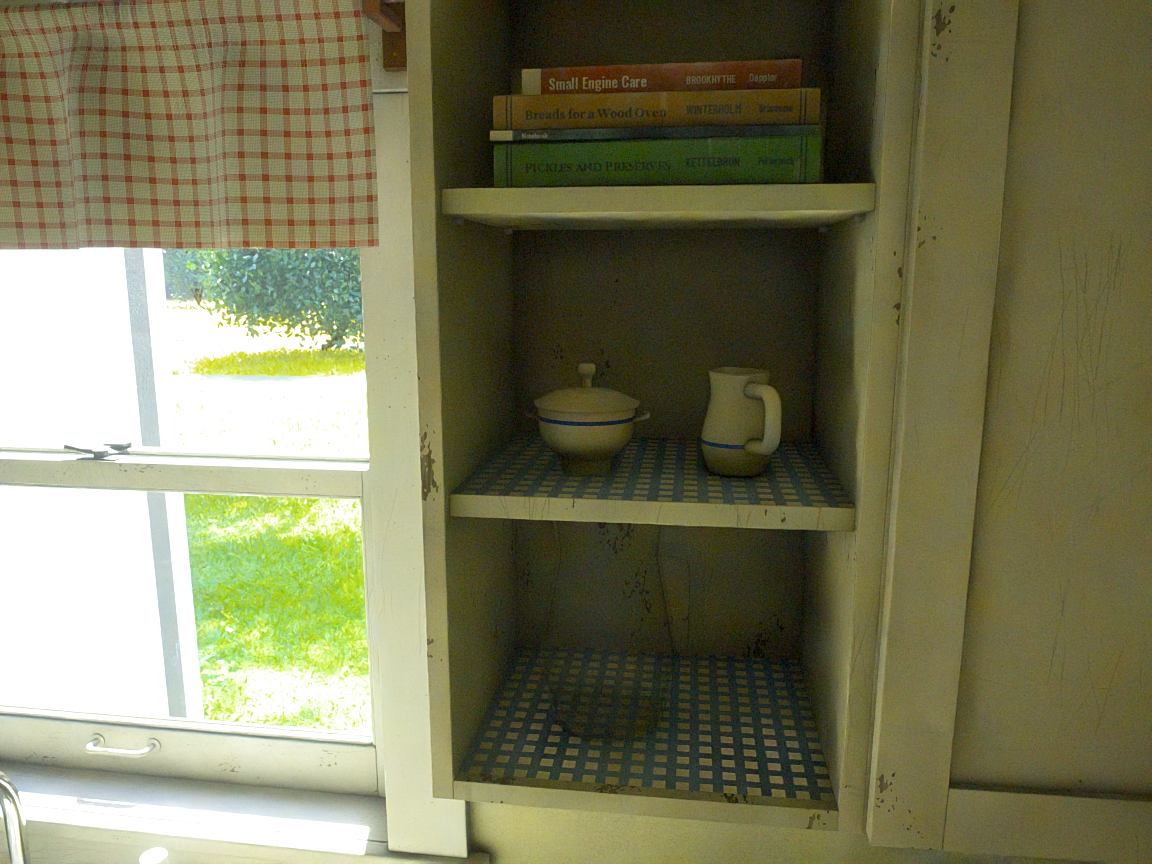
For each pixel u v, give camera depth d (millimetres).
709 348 915
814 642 851
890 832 671
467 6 718
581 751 782
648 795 716
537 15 876
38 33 883
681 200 633
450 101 677
